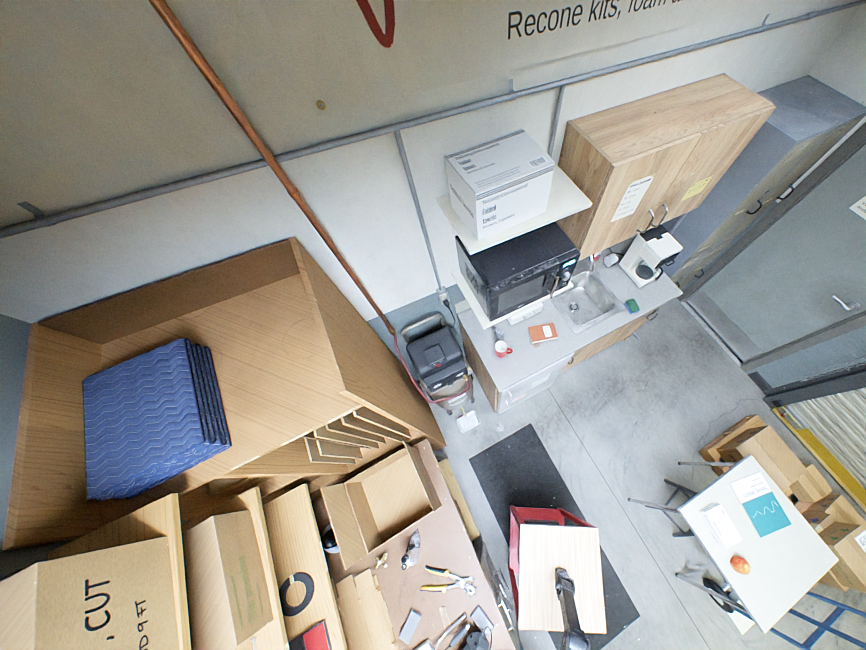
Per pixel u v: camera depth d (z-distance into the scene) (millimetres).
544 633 1946
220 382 871
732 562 1509
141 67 558
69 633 443
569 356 1903
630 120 1140
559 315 1941
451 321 1985
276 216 893
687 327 2980
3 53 481
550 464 2386
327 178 877
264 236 924
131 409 739
